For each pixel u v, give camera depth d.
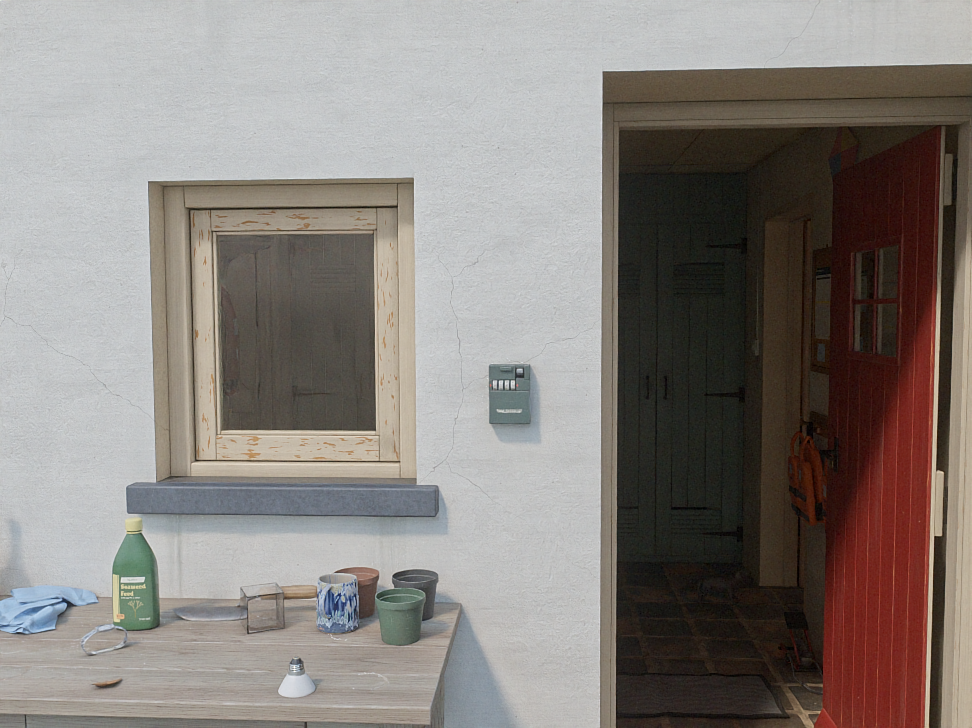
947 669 2.374
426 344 2.062
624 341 5.739
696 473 5.494
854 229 2.985
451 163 2.032
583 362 2.041
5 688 1.622
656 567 5.457
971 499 2.307
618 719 3.434
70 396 2.123
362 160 2.043
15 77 2.080
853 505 2.994
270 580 2.116
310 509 2.056
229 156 2.060
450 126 2.027
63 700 1.576
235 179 2.068
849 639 3.033
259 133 2.052
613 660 2.394
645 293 5.445
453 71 2.016
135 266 2.092
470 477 2.074
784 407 5.009
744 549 5.468
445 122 2.026
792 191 4.402
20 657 1.767
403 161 2.037
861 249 2.901
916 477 2.484
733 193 5.396
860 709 2.926
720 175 5.395
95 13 2.061
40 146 2.091
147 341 2.105
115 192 2.085
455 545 2.087
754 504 5.205
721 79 2.076
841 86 2.146
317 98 2.041
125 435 2.117
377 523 2.094
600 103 2.005
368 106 2.033
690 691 3.665
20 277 2.109
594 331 2.037
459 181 2.032
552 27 1.998
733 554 5.512
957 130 2.633
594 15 1.988
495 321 2.045
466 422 2.063
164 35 2.052
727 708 3.491
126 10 2.056
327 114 2.042
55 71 2.073
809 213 4.555
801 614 4.086
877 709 2.776
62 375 2.118
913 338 2.504
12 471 2.141
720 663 3.973
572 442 2.051
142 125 2.068
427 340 2.061
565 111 2.005
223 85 2.053
